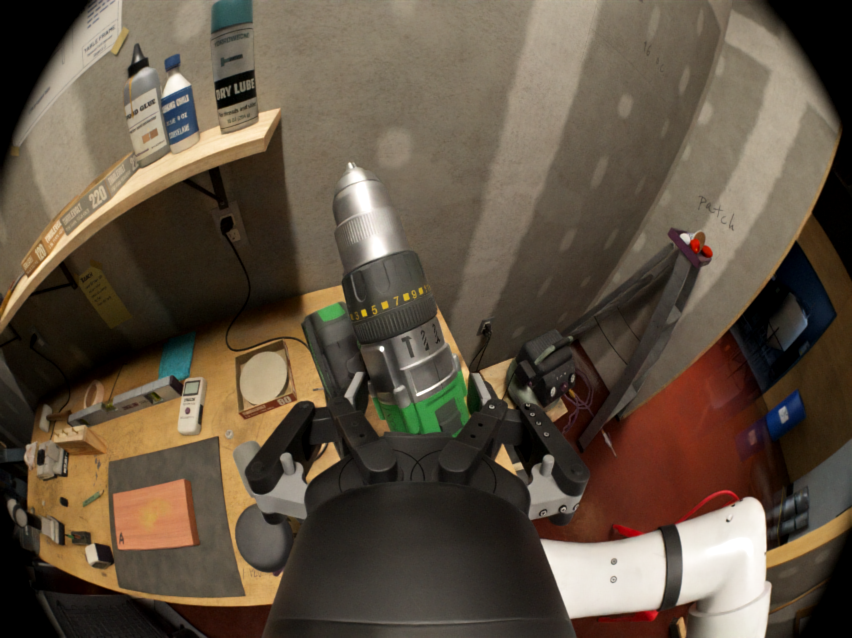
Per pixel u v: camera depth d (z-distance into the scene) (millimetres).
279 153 404
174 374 476
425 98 434
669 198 962
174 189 319
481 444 97
